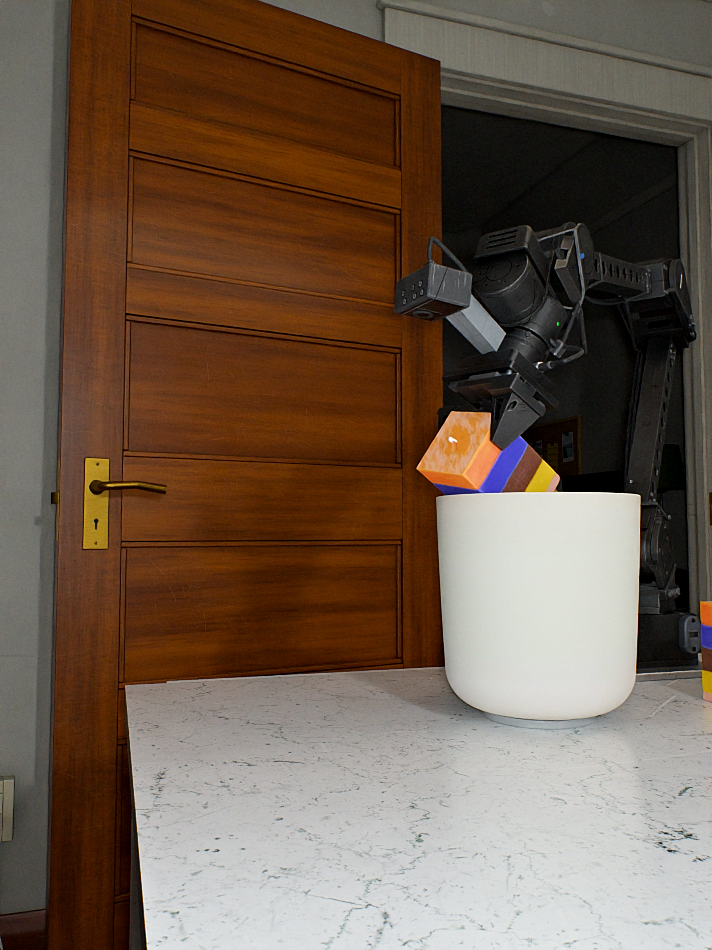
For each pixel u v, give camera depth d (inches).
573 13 85.19
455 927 14.79
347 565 69.54
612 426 154.78
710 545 88.24
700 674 39.97
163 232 63.54
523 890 16.31
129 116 62.33
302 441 68.21
